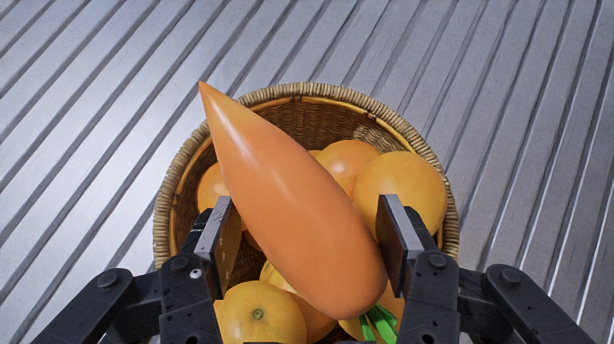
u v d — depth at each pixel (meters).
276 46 0.424
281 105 0.288
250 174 0.111
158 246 0.222
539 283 0.364
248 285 0.188
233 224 0.124
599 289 0.366
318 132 0.334
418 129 0.405
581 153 0.412
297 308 0.190
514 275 0.085
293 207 0.109
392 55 0.446
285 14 0.453
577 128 0.421
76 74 0.395
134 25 0.422
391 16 0.449
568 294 0.362
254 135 0.113
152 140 0.379
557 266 0.371
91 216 0.352
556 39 0.473
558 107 0.428
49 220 0.348
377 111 0.263
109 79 0.396
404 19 0.449
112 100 0.397
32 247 0.339
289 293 0.221
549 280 0.371
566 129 0.419
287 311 0.179
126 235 0.349
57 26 0.412
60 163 0.369
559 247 0.382
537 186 0.395
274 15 0.437
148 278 0.094
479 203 0.385
